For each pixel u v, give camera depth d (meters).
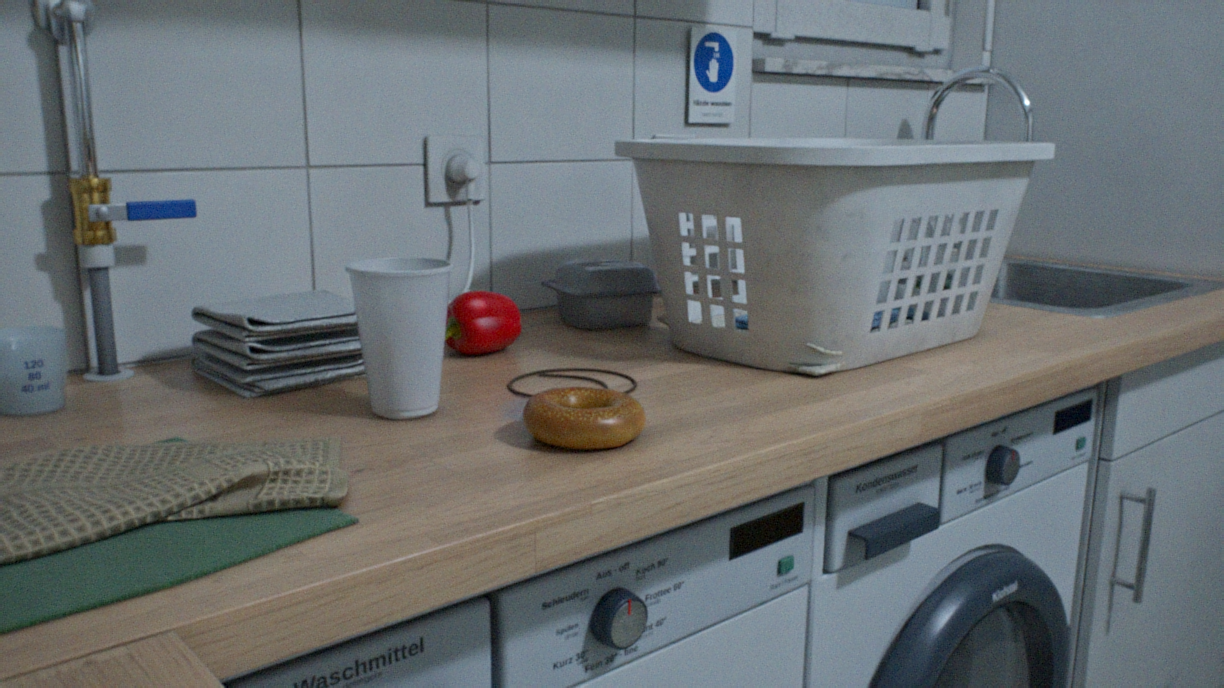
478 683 0.766
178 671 0.496
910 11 1.985
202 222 1.125
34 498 0.672
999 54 2.080
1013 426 1.247
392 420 0.912
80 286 1.057
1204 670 1.816
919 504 1.127
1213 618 1.800
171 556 0.621
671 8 1.515
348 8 1.192
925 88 1.967
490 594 0.779
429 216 1.309
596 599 0.832
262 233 1.171
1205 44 1.793
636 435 0.847
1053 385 1.158
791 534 0.987
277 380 0.997
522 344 1.226
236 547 0.633
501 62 1.340
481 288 1.379
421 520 0.686
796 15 1.775
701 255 1.124
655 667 0.899
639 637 0.843
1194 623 1.738
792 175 1.010
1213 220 1.820
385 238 1.273
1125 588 1.508
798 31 1.786
